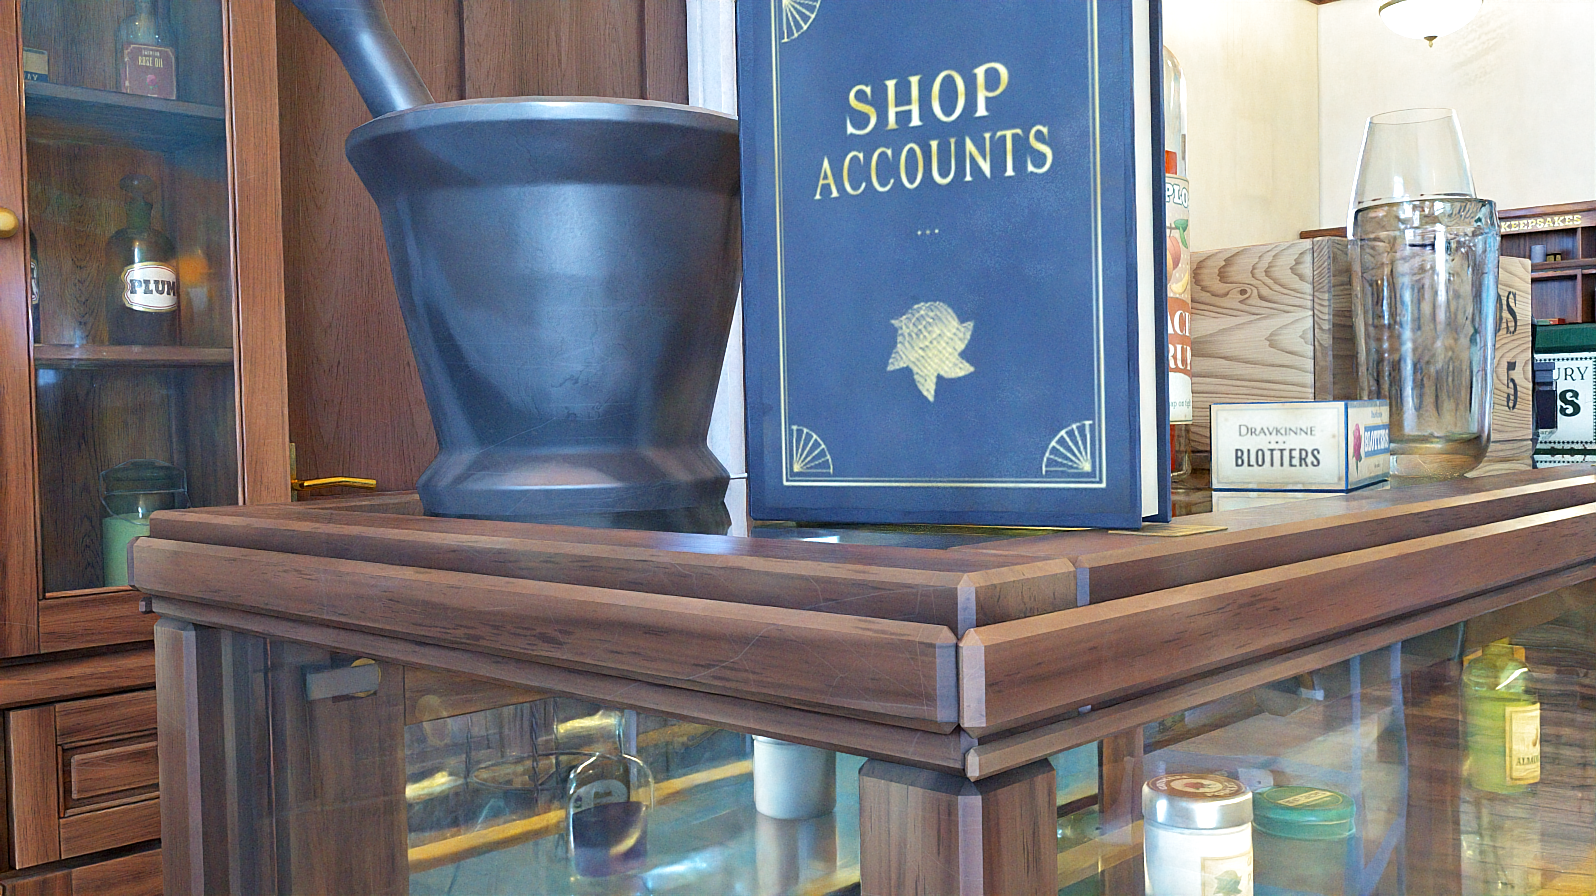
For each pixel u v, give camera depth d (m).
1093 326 0.455
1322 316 0.795
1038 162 0.463
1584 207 7.445
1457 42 8.141
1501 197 8.009
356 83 0.629
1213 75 7.776
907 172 0.490
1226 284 0.840
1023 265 0.468
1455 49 8.150
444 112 0.579
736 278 0.660
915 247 0.489
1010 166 0.469
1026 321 0.468
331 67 2.154
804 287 0.514
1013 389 0.471
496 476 0.610
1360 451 0.667
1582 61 7.703
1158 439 0.474
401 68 0.627
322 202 2.145
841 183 0.504
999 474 0.475
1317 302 0.797
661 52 2.598
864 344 0.501
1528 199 7.913
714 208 0.626
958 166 0.479
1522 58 7.908
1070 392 0.460
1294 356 0.809
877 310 0.498
